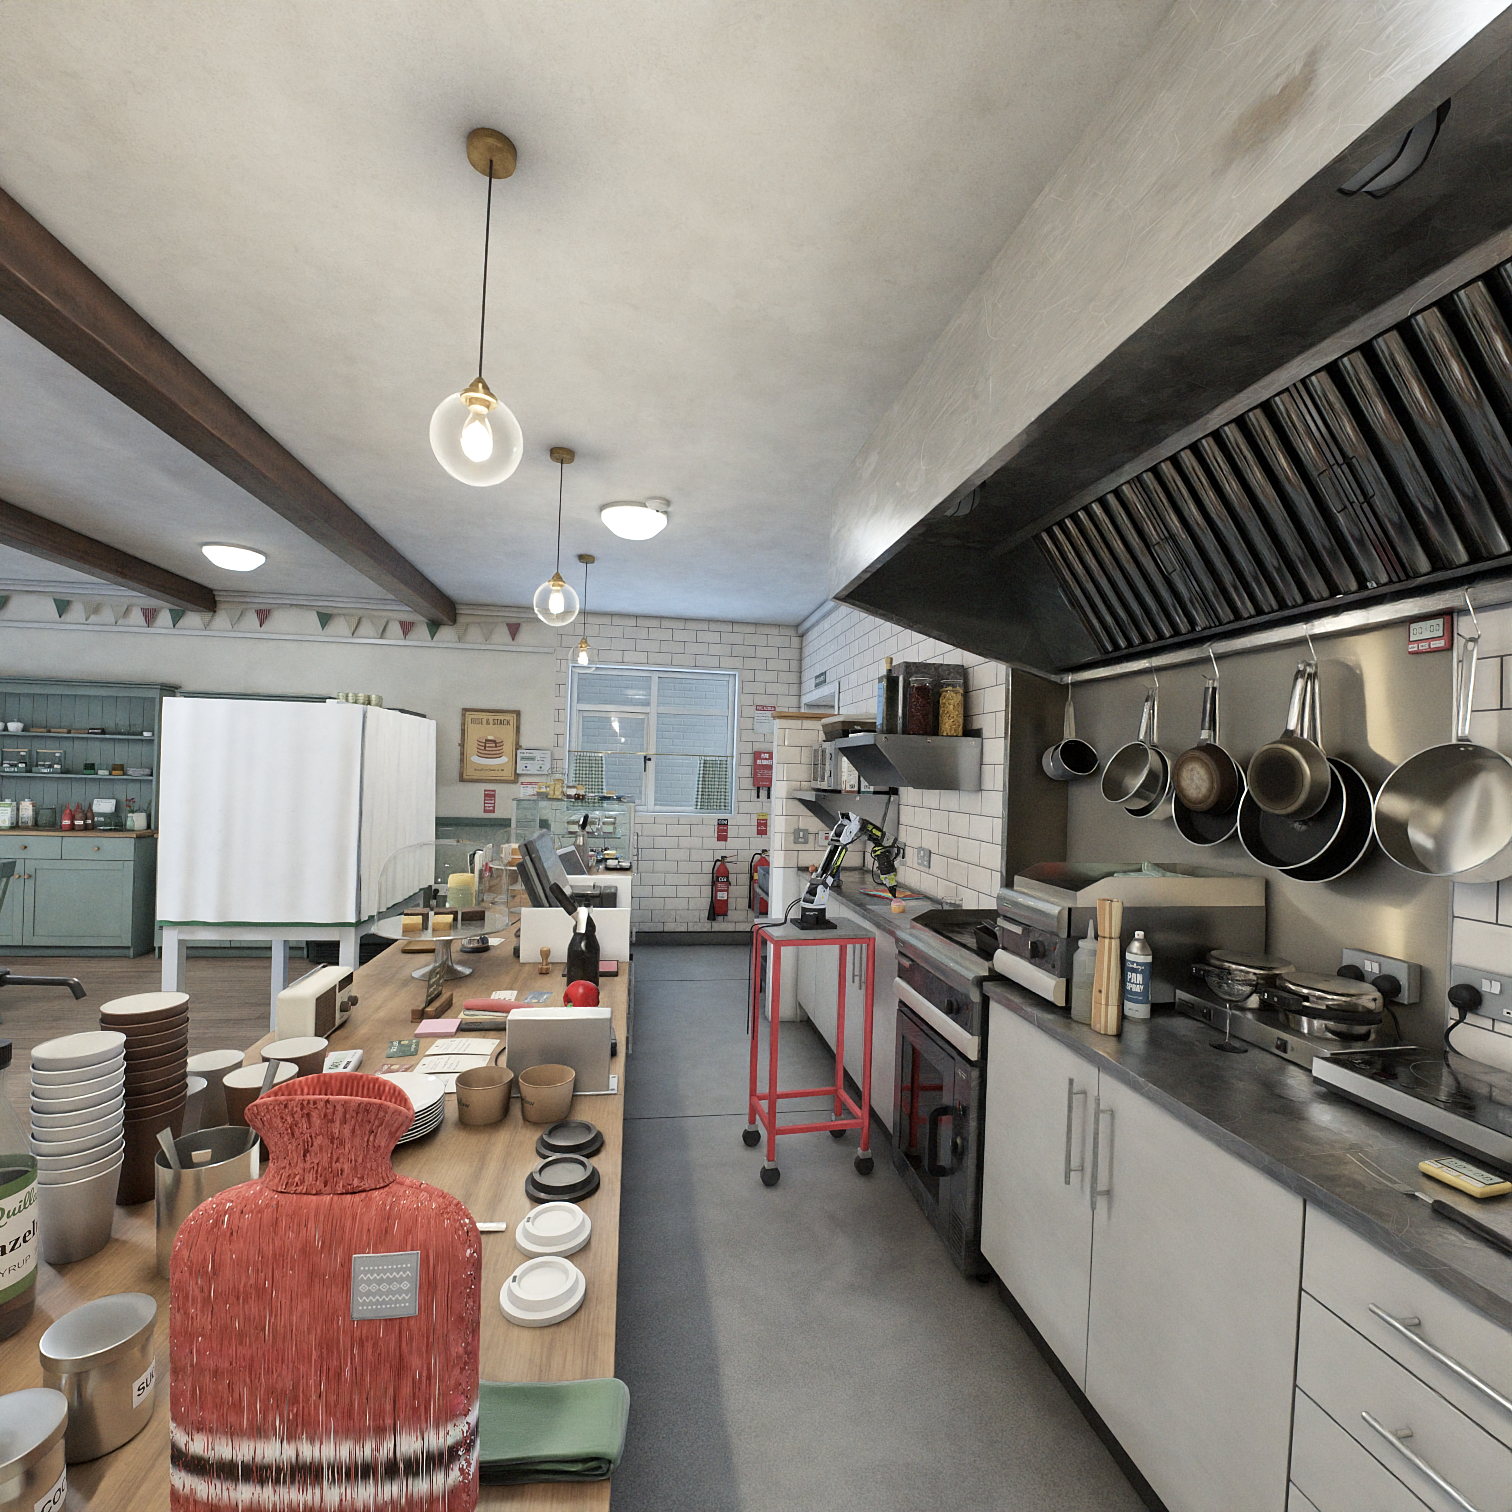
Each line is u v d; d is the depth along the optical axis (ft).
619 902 8.618
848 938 8.575
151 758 17.784
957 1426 5.209
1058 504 7.249
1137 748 7.301
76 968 15.570
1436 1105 3.699
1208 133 2.789
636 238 5.636
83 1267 2.403
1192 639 6.985
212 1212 1.489
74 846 16.298
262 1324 1.450
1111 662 8.204
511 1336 2.212
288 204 5.319
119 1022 2.724
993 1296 6.588
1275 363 4.656
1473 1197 3.183
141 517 12.529
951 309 6.391
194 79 4.288
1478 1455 2.615
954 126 4.542
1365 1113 4.036
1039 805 8.922
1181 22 2.935
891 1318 6.289
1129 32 3.885
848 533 7.747
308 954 17.241
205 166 4.959
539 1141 3.348
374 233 5.621
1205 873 6.614
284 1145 1.499
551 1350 2.164
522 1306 2.285
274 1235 1.467
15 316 5.815
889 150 4.745
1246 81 2.601
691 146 4.763
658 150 4.801
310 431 9.116
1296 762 5.316
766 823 20.323
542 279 6.148
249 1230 1.467
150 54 4.120
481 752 19.083
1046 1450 5.018
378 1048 4.445
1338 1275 3.223
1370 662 5.235
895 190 5.081
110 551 14.293
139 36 4.008
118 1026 2.716
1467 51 1.880
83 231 5.586
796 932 8.560
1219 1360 3.857
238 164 4.944
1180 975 5.893
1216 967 5.536
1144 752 7.314
